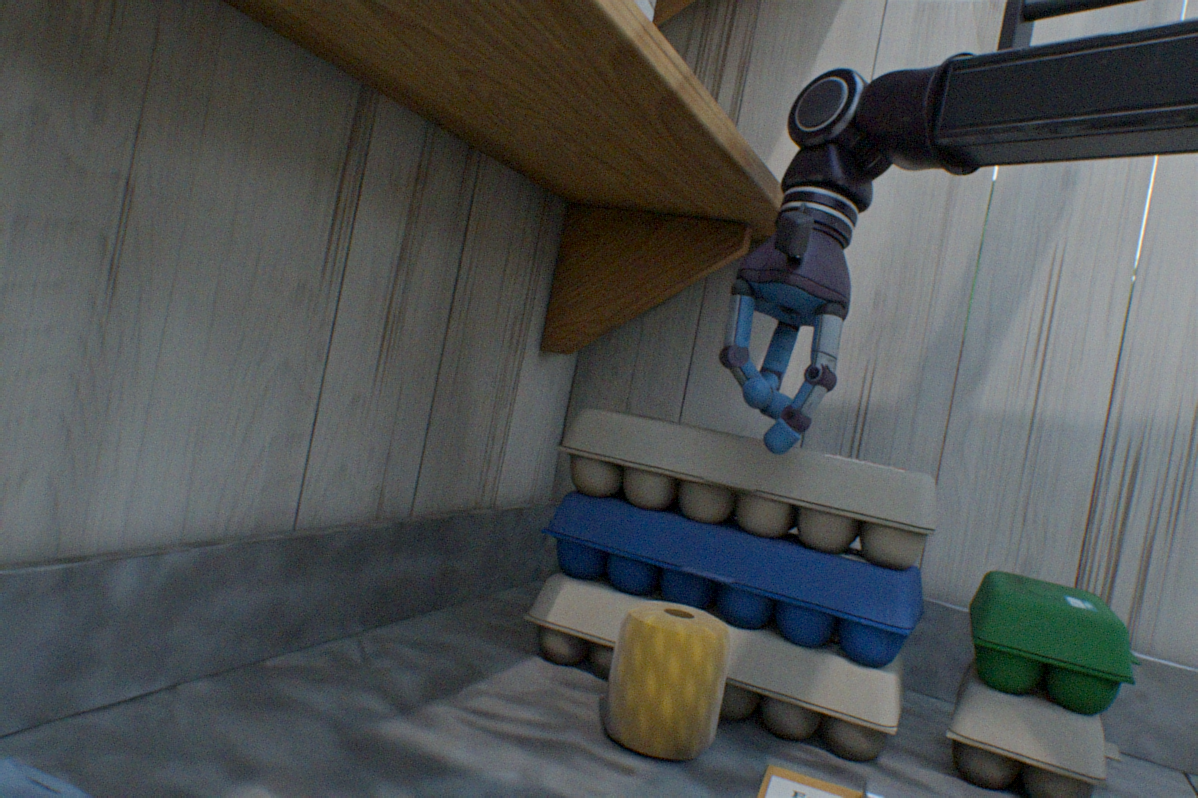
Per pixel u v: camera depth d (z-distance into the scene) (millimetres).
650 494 728
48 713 495
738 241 895
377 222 698
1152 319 840
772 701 681
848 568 666
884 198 939
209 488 593
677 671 596
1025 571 864
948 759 710
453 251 797
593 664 741
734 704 692
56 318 477
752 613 693
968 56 608
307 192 627
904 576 658
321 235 647
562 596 747
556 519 759
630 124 626
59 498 496
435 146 748
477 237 826
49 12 446
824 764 651
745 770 613
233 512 616
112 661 526
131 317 517
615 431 739
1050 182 883
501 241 864
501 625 835
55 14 449
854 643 658
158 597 549
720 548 702
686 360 1007
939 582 892
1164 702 798
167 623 558
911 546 660
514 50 521
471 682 678
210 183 553
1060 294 872
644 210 931
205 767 482
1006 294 890
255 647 632
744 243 896
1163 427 830
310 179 628
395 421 763
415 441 795
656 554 719
